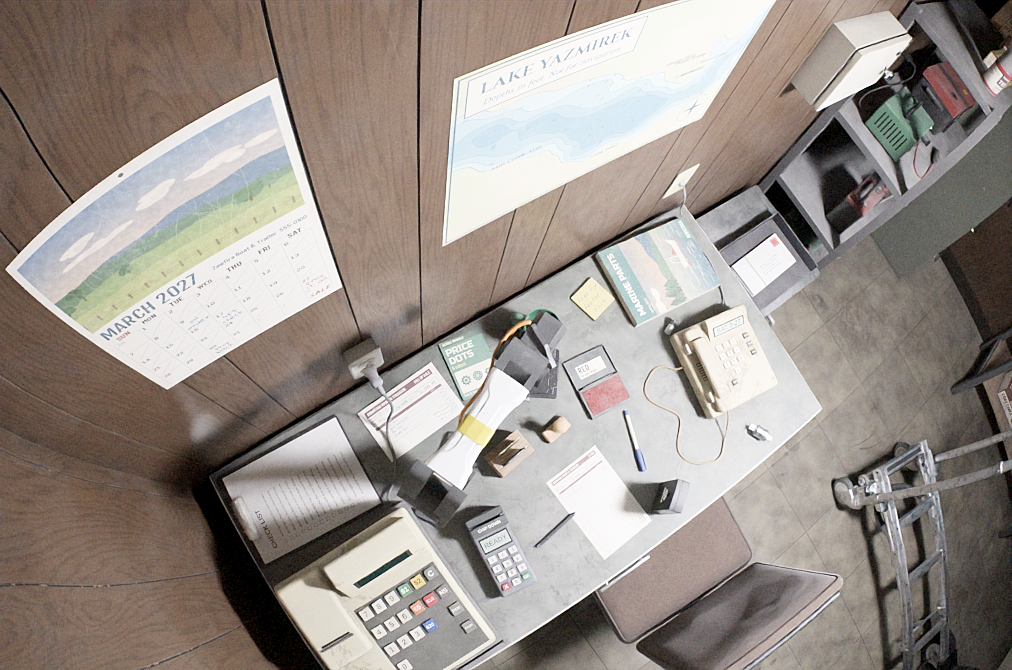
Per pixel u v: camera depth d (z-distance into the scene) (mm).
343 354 1142
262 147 508
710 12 740
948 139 1657
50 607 423
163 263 555
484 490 1333
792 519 2155
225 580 1167
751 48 932
